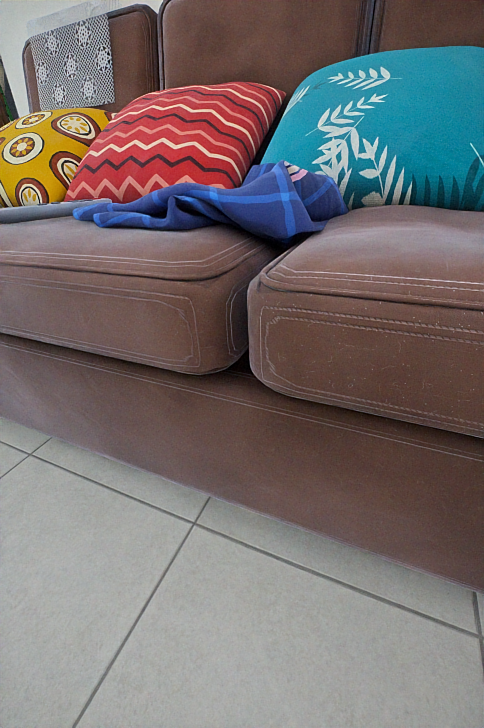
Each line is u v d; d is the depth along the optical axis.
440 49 0.483
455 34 0.556
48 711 0.337
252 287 0.251
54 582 0.450
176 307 0.263
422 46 0.580
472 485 0.280
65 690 0.351
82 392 0.462
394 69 0.466
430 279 0.201
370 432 0.296
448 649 0.368
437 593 0.419
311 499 0.376
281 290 0.231
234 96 0.603
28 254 0.337
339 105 0.463
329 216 0.409
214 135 0.556
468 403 0.203
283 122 0.520
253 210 0.308
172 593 0.433
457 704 0.329
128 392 0.417
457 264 0.200
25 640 0.392
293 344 0.234
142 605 0.422
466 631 0.382
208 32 0.708
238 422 0.361
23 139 0.721
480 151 0.391
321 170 0.454
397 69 0.464
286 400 0.322
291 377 0.250
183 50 0.740
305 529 0.412
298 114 0.494
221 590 0.434
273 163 0.484
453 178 0.403
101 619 0.410
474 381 0.195
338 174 0.447
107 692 0.349
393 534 0.350
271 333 0.240
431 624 0.390
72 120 0.759
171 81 0.783
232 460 0.400
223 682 0.354
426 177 0.412
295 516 0.405
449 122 0.402
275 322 0.233
